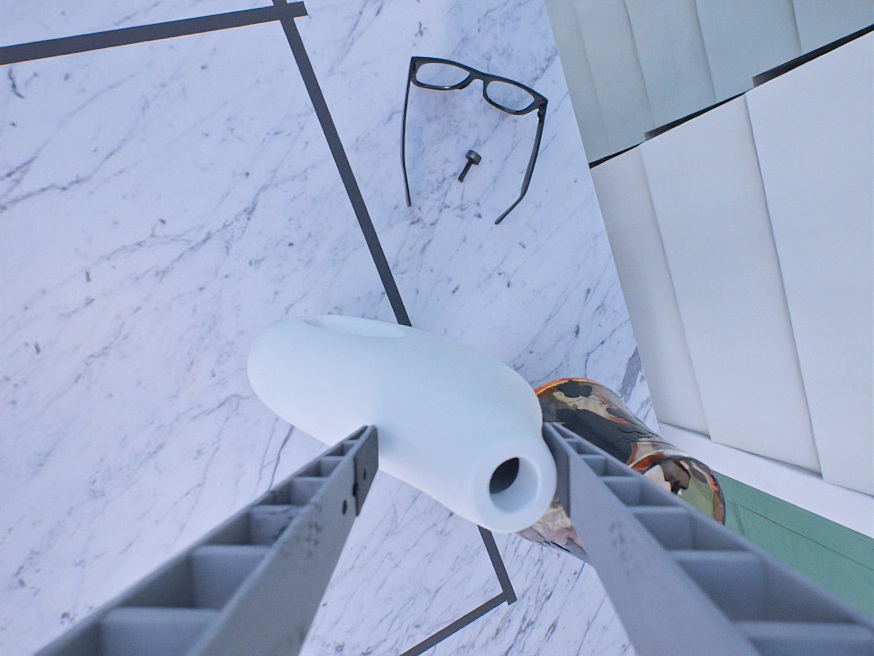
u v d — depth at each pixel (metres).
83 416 0.329
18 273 0.312
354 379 0.155
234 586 0.063
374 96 0.384
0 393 0.313
